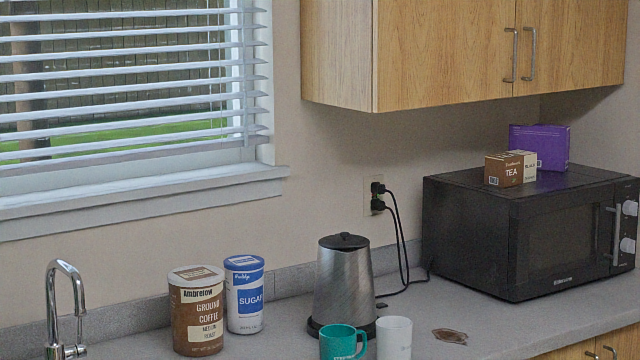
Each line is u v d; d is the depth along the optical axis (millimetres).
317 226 2622
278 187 2512
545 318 2410
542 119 3039
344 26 2318
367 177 2685
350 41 2307
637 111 2744
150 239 2339
